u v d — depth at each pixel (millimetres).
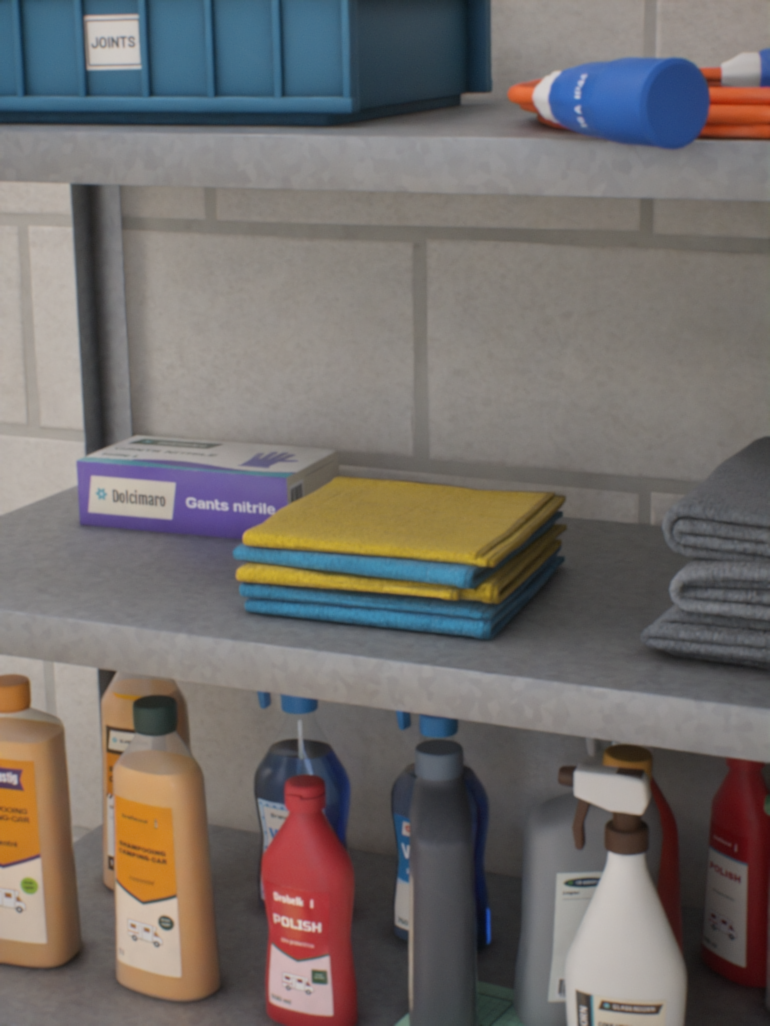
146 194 2049
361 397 1999
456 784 1691
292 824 1696
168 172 1493
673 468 1879
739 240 1806
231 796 2175
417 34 1648
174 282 2059
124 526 1894
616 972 1586
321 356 2008
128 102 1572
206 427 2082
